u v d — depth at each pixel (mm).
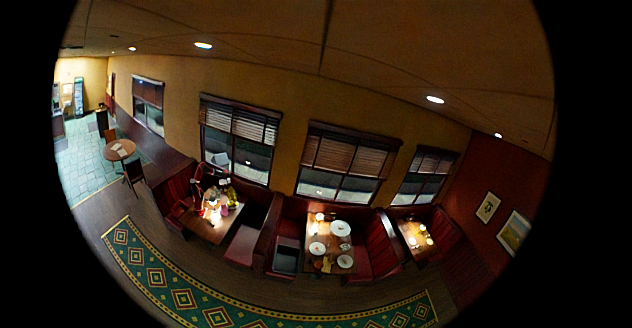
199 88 1969
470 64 192
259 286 1024
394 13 196
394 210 2058
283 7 288
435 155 1832
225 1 263
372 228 1854
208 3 264
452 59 231
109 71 2301
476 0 53
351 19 278
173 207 1335
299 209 2163
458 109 765
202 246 1333
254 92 1912
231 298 658
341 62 756
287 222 2122
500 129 487
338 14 272
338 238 1655
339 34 386
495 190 693
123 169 1403
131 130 2410
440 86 487
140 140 2388
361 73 905
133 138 2448
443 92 553
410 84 713
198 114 1978
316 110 1889
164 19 318
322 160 1954
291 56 922
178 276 560
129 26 266
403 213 2072
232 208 1781
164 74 1993
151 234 887
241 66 1868
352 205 2102
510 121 230
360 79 1188
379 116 1838
